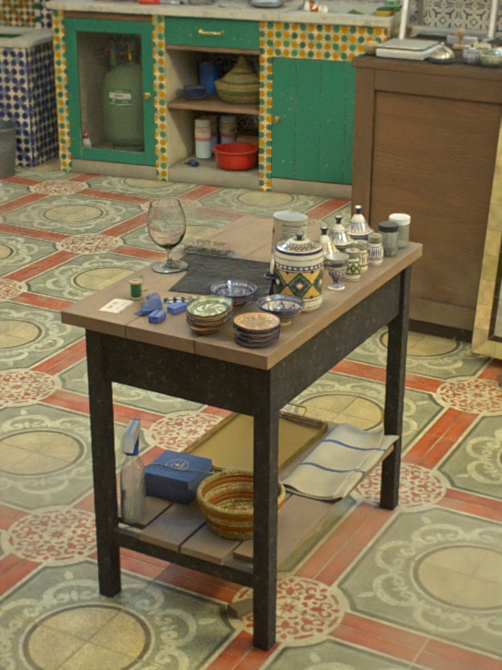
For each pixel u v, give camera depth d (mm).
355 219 3036
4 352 4244
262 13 5756
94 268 5046
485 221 4124
